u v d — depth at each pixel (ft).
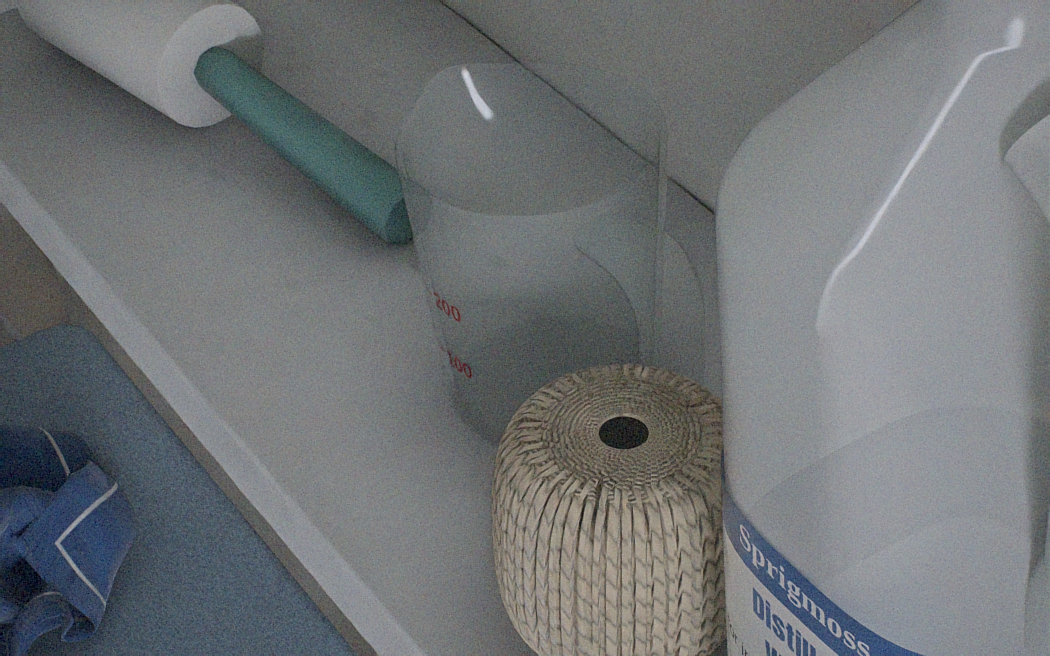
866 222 1.549
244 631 4.424
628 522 1.997
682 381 2.123
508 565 2.097
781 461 1.708
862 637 1.715
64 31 2.996
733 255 1.652
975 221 1.604
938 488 1.685
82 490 4.499
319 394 2.523
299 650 4.373
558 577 2.046
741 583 1.867
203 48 2.888
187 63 2.881
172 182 2.866
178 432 5.563
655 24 2.663
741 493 1.801
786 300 1.602
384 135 2.905
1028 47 1.509
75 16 2.966
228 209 2.810
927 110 1.528
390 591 2.279
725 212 1.661
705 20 2.560
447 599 2.263
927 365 1.638
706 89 2.623
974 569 1.727
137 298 2.687
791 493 1.715
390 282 2.668
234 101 2.843
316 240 2.744
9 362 5.134
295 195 2.820
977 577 1.731
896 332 1.613
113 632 4.453
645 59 2.720
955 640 1.748
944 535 1.704
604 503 2.003
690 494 2.012
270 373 2.558
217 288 2.688
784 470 1.710
